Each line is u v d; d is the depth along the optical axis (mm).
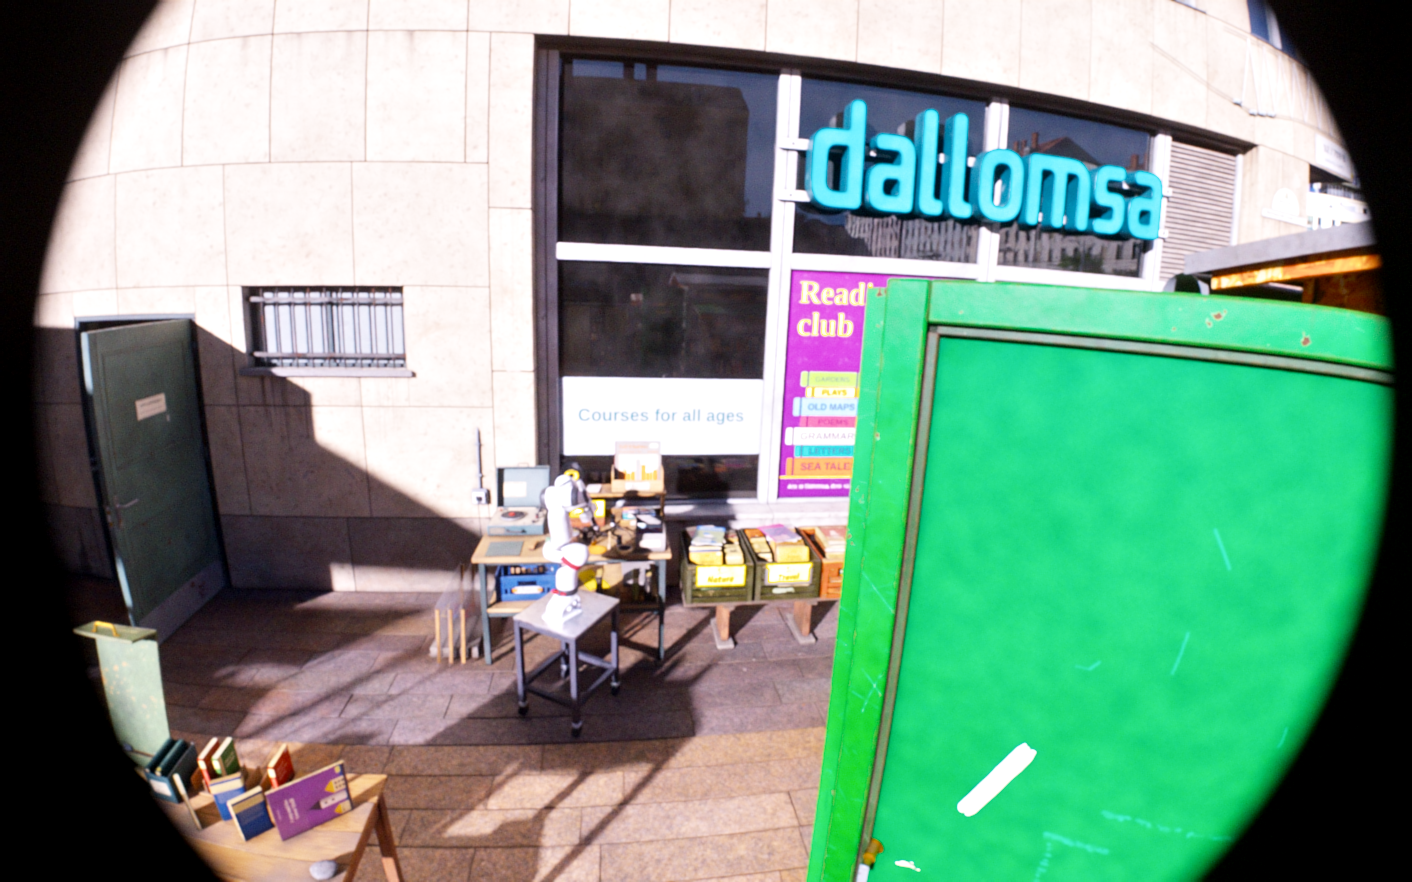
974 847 674
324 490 4234
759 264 4593
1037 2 4299
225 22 3495
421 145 3891
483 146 3953
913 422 626
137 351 3293
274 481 4163
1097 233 4834
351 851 1526
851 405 4981
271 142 3724
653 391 4709
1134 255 5232
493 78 3875
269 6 3532
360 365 4162
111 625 1618
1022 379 585
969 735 662
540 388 4526
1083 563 576
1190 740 534
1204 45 4574
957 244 7731
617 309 8107
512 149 3987
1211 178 5076
